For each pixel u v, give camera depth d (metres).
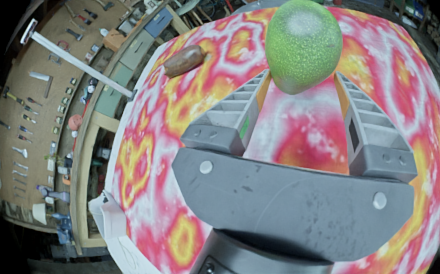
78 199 0.481
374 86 0.140
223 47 0.324
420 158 0.066
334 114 0.169
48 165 0.431
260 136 0.211
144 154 0.331
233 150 0.071
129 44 0.715
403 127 0.099
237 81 0.264
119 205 0.340
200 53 0.296
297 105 0.199
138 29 0.715
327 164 0.157
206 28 0.416
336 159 0.152
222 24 0.379
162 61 0.474
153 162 0.304
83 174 0.546
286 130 0.196
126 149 0.394
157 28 0.882
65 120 0.636
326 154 0.161
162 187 0.269
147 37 0.830
